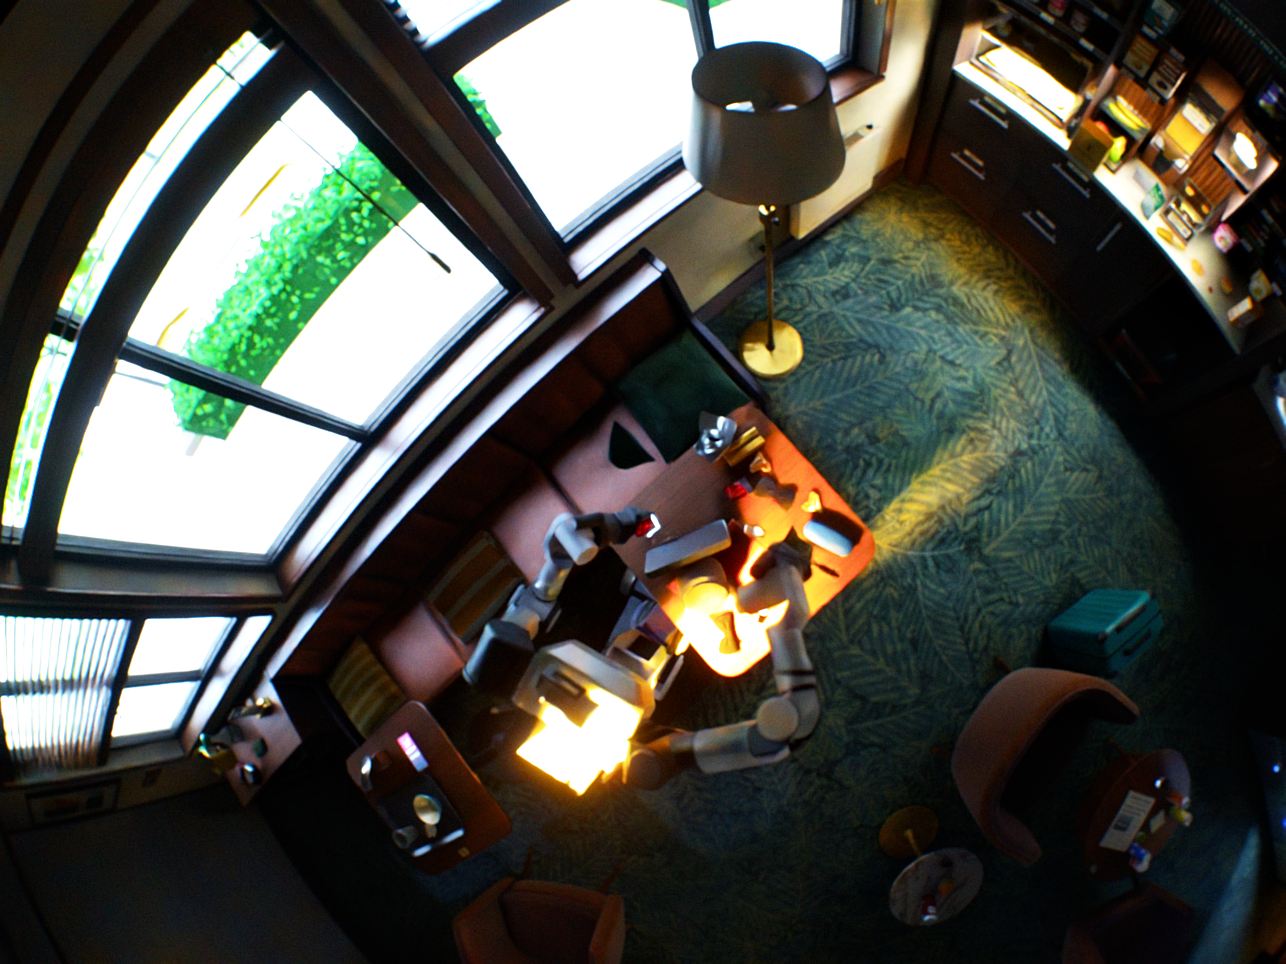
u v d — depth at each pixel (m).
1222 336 1.166
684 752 0.934
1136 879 1.418
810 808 2.060
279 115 0.545
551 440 1.962
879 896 1.914
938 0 1.168
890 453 2.209
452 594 1.969
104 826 1.172
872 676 2.100
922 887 1.438
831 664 2.141
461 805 1.597
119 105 0.252
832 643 2.153
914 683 2.058
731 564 1.545
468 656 1.975
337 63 0.525
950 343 2.212
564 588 2.114
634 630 1.548
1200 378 1.384
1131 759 1.551
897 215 2.336
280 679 1.804
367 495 1.609
